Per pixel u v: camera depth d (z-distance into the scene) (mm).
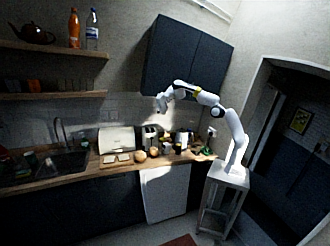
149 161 1082
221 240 1785
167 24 578
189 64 939
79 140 815
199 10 738
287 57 789
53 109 501
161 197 1385
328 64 633
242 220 2207
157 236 1466
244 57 1048
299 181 2978
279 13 667
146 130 1196
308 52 683
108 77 715
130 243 1244
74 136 762
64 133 625
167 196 1439
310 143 2611
